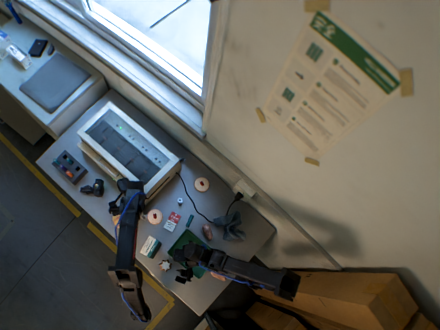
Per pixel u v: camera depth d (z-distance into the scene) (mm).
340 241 759
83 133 923
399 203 461
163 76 820
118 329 1761
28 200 1778
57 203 1789
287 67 406
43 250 1764
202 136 842
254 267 668
